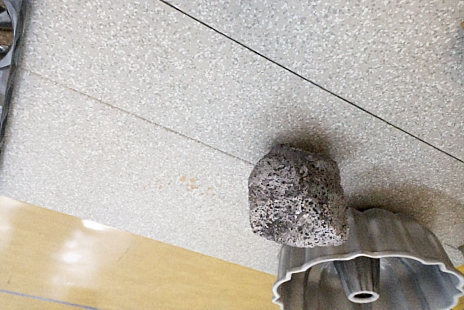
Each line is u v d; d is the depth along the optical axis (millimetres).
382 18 367
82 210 619
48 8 368
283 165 450
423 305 648
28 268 2871
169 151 511
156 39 388
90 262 2789
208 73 417
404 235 529
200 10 365
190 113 460
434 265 629
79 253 2692
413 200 578
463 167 521
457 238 653
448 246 673
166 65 411
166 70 415
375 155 508
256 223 459
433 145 492
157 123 474
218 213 618
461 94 432
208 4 360
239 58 402
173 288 3096
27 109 462
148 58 405
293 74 416
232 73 416
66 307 3422
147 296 3223
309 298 701
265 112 456
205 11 365
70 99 449
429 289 640
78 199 597
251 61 405
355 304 705
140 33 384
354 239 523
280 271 591
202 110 456
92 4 363
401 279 683
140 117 469
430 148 496
